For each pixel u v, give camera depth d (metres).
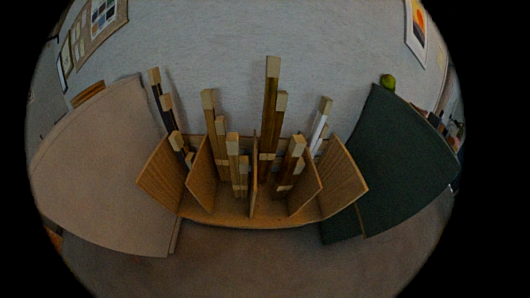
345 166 0.376
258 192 0.604
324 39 0.268
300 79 0.372
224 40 0.306
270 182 0.649
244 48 0.322
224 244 0.586
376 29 0.164
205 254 0.518
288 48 0.310
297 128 0.504
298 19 0.242
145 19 0.215
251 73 0.375
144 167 0.327
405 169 0.158
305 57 0.321
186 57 0.338
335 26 0.226
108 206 0.193
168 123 0.404
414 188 0.100
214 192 0.568
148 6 0.181
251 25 0.272
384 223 0.177
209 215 0.499
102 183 0.194
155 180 0.372
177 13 0.229
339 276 0.279
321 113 0.354
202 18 0.254
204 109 0.364
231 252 0.545
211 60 0.349
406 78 0.219
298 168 0.385
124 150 0.312
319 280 0.311
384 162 0.265
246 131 0.530
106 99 0.215
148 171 0.339
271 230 0.662
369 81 0.316
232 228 0.678
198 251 0.527
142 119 0.408
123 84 0.277
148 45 0.288
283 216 0.494
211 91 0.341
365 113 0.384
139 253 0.236
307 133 0.518
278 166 0.678
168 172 0.464
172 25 0.256
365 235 0.243
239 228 0.678
